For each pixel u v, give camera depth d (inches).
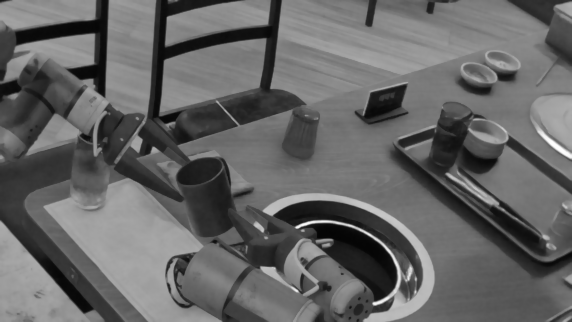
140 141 132.39
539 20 191.19
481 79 100.20
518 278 77.11
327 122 88.95
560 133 95.34
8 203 88.15
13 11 151.78
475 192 83.51
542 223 83.48
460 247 78.64
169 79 146.06
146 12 160.46
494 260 78.26
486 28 183.24
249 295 49.45
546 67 107.09
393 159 86.52
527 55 108.40
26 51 61.94
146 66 147.53
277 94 112.36
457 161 88.25
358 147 86.83
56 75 64.61
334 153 85.28
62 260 68.72
